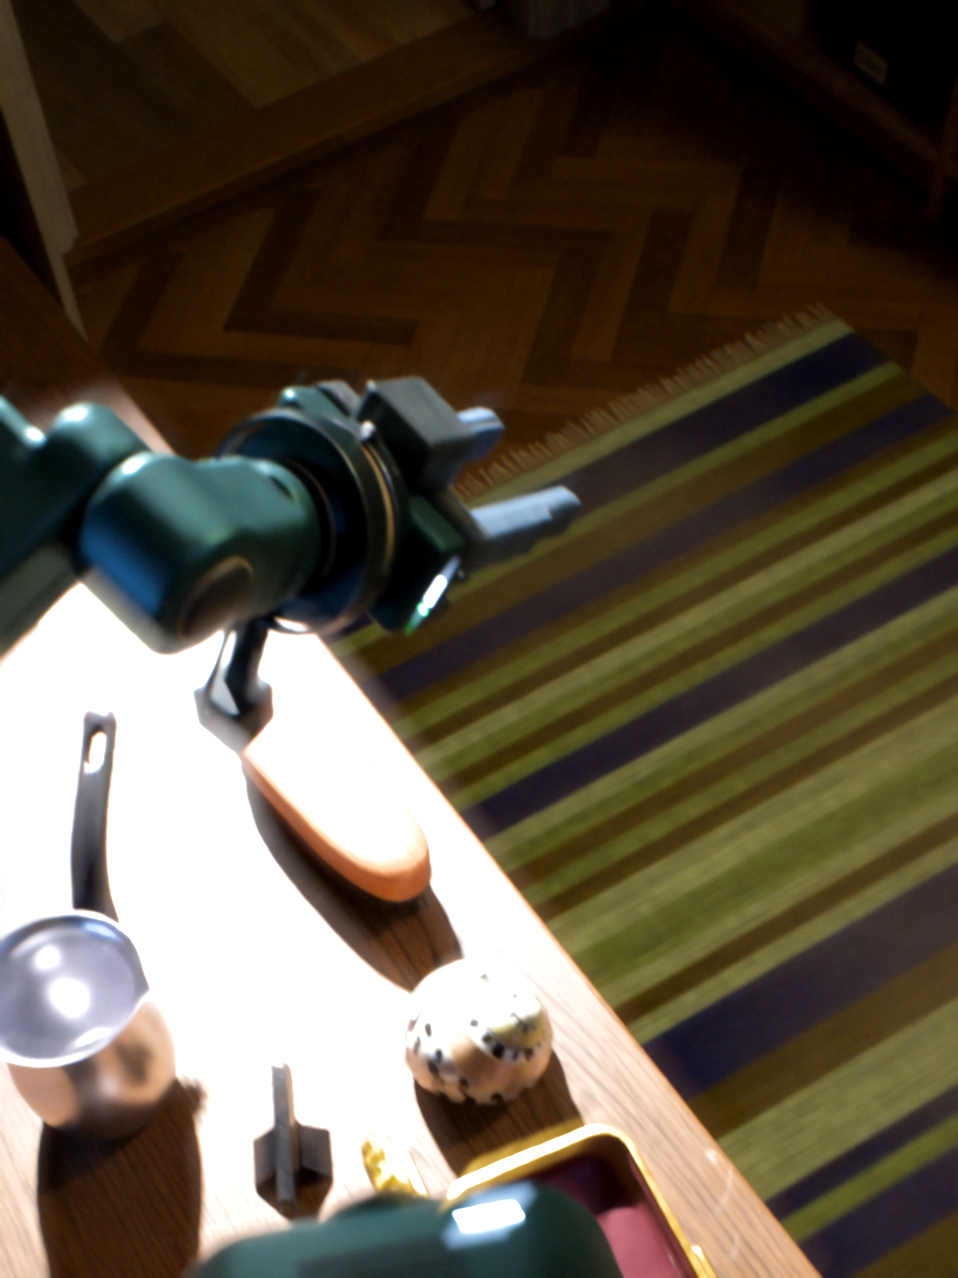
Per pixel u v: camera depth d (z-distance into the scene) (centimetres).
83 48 300.4
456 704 209.9
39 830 90.5
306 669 94.5
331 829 82.3
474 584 220.3
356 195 268.5
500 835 198.6
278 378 247.1
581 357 242.1
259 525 43.6
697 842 194.9
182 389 248.3
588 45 283.2
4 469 42.1
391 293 254.5
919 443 224.7
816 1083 177.1
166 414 245.7
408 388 49.5
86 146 284.2
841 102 259.7
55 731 94.1
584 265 252.9
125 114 288.0
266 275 260.2
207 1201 77.9
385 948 84.1
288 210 268.4
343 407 51.1
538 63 282.0
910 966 183.2
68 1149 80.1
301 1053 81.4
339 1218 28.7
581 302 248.5
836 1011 181.3
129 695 94.8
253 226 267.2
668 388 236.4
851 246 248.3
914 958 183.6
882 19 245.4
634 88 275.2
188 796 90.6
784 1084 177.4
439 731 207.9
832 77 253.8
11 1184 79.5
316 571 47.8
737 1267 73.3
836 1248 167.4
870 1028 179.8
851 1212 169.2
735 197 257.4
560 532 60.9
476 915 84.5
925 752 198.0
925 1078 176.0
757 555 217.4
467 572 53.1
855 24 246.9
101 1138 78.1
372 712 92.3
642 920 190.1
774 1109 176.1
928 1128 173.0
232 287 259.6
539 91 277.8
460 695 210.6
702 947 187.4
